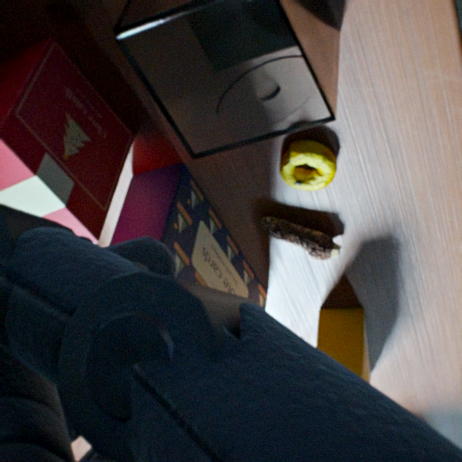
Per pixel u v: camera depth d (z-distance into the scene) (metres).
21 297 0.097
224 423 0.076
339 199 0.486
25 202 0.394
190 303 0.084
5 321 0.099
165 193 0.464
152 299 0.086
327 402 0.077
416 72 0.407
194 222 0.476
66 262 0.098
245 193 0.494
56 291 0.095
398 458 0.072
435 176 0.460
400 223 0.494
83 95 0.433
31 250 0.100
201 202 0.492
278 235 0.503
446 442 0.078
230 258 0.515
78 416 0.088
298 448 0.072
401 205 0.482
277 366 0.081
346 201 0.487
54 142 0.399
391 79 0.413
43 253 0.100
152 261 0.155
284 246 0.527
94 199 0.416
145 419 0.082
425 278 0.531
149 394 0.082
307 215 0.501
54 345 0.093
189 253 0.461
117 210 0.523
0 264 0.100
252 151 0.467
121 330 0.086
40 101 0.397
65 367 0.090
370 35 0.395
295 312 0.580
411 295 0.547
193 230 0.473
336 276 0.542
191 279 0.457
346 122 0.440
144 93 0.445
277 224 0.501
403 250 0.513
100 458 0.158
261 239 0.525
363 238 0.510
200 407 0.078
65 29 0.418
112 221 0.532
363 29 0.393
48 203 0.392
